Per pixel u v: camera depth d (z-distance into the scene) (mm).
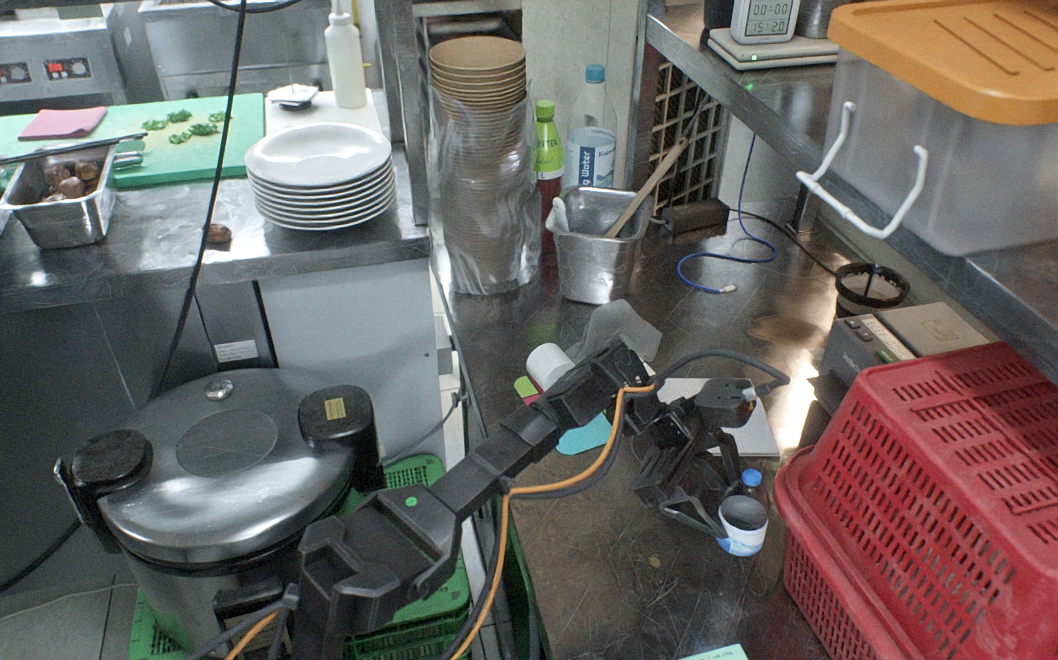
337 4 1800
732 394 769
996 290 643
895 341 1056
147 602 1397
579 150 1406
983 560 628
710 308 1361
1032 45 670
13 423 1490
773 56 1017
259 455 1317
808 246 1517
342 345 1590
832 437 786
